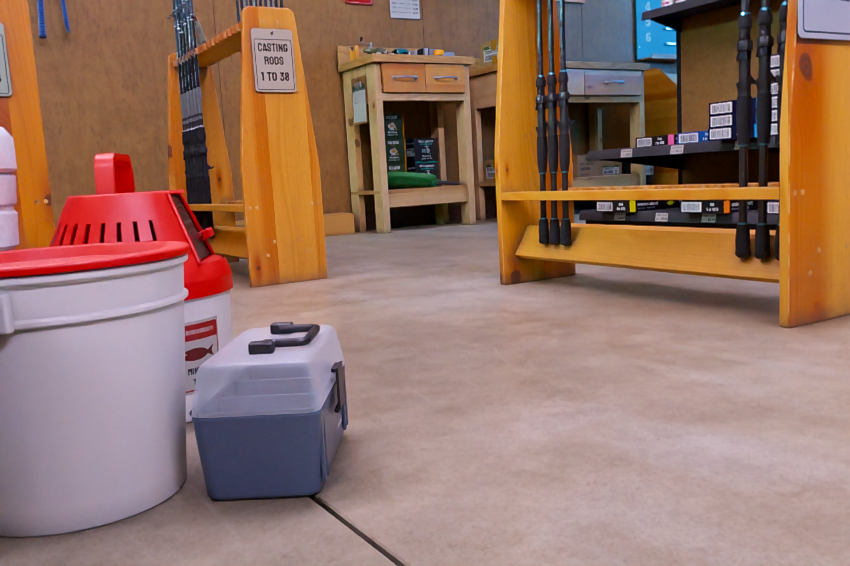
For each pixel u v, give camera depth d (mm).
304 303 1903
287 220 2290
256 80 2199
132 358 692
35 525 677
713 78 3073
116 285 672
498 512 675
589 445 824
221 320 1025
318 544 635
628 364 1147
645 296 1721
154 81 3844
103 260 655
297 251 2314
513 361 1205
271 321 1680
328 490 745
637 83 4847
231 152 4070
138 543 656
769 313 1458
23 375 649
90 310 660
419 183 4283
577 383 1062
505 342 1342
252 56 2196
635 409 936
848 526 614
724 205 2410
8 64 1908
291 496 730
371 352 1325
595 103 5218
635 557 585
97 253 841
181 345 763
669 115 5239
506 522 655
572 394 1012
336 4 4300
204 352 995
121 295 676
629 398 981
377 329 1523
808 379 1018
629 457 784
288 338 766
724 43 3013
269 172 2250
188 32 2654
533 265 2052
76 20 3644
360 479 767
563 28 1790
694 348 1221
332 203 4388
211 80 2937
